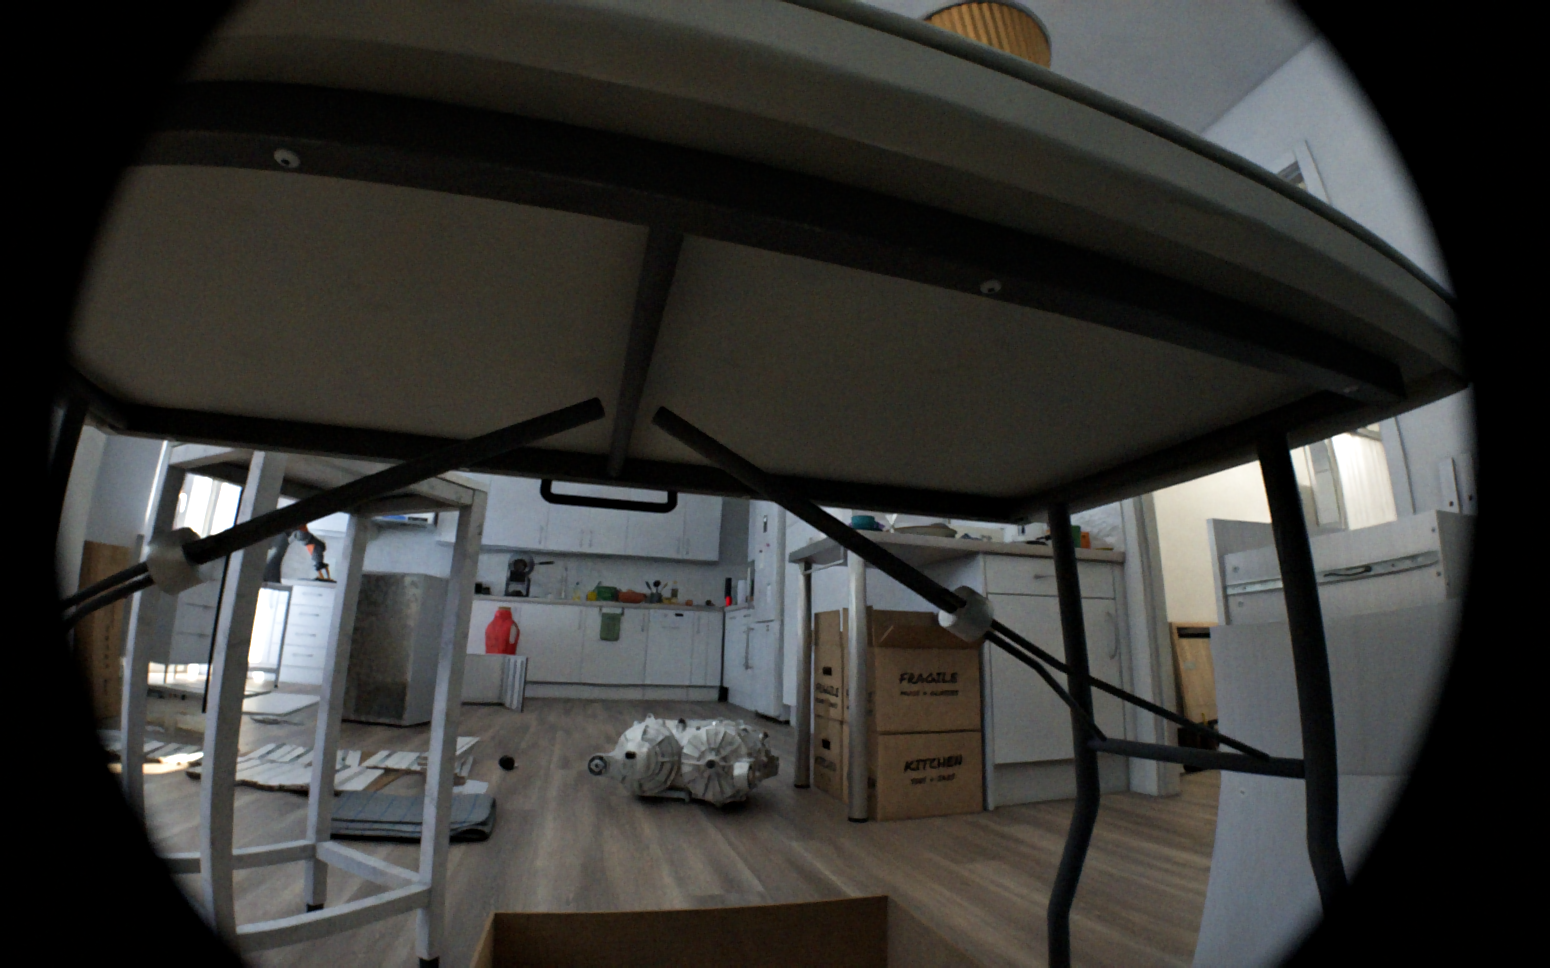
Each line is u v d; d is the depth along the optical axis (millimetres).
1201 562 3324
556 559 6478
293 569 5714
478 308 373
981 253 277
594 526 6369
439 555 6157
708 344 412
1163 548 3261
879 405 506
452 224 295
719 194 244
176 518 4502
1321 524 3738
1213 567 971
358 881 1122
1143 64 1876
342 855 932
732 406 517
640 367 395
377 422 577
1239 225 251
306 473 954
